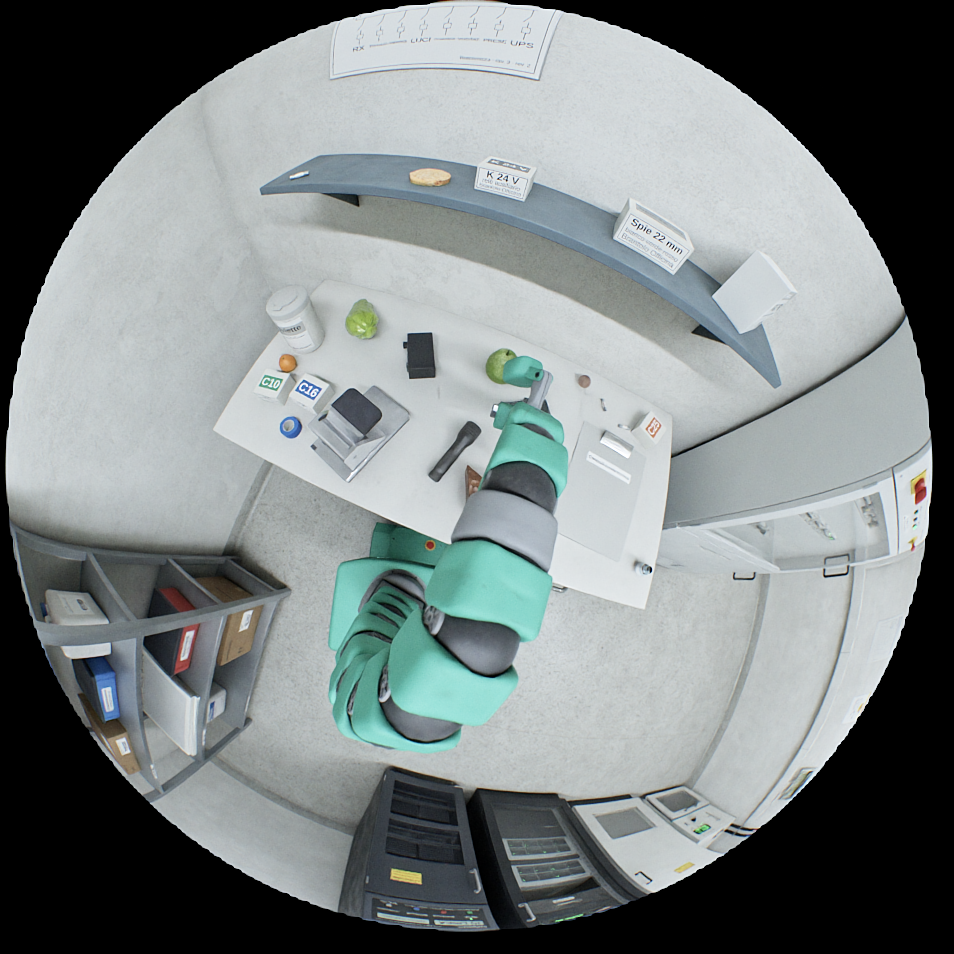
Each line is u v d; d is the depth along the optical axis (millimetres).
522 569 193
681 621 1462
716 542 775
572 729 1205
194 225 414
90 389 311
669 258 308
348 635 356
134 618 345
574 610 1421
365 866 295
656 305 504
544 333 734
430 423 675
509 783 1059
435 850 513
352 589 687
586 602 1440
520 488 236
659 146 206
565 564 620
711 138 132
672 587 1522
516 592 188
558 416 727
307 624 1225
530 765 1112
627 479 700
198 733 512
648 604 1474
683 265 354
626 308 551
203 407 819
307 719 1055
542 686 1277
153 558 648
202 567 1013
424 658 157
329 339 710
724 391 600
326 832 650
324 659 1184
